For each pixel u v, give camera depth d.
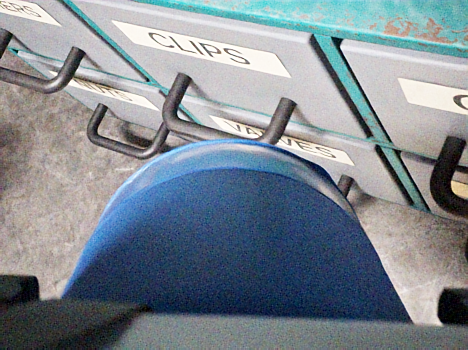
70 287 0.143
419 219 0.457
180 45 0.340
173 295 0.107
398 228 0.460
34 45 0.473
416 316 0.435
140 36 0.354
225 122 0.444
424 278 0.441
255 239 0.128
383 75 0.272
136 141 0.588
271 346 0.065
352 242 0.151
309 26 0.264
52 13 0.385
